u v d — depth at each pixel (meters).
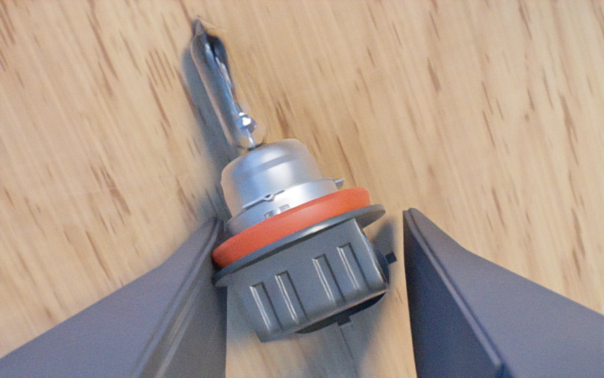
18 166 0.166
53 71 0.162
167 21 0.160
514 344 0.101
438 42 0.163
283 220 0.137
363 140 0.168
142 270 0.173
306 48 0.163
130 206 0.169
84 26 0.160
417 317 0.150
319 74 0.164
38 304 0.174
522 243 0.175
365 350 0.180
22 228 0.170
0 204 0.168
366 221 0.151
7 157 0.166
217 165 0.168
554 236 0.175
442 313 0.127
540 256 0.176
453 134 0.168
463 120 0.168
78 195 0.168
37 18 0.159
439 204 0.172
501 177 0.171
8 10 0.158
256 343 0.179
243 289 0.141
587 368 0.093
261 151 0.146
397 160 0.169
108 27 0.160
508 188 0.172
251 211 0.143
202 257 0.142
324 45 0.163
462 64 0.165
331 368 0.181
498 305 0.113
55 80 0.162
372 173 0.170
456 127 0.168
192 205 0.170
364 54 0.163
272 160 0.145
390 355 0.181
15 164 0.166
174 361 0.117
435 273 0.131
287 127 0.167
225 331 0.159
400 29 0.162
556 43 0.164
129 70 0.162
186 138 0.166
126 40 0.161
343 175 0.170
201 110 0.165
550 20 0.163
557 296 0.115
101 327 0.113
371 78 0.165
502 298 0.116
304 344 0.179
